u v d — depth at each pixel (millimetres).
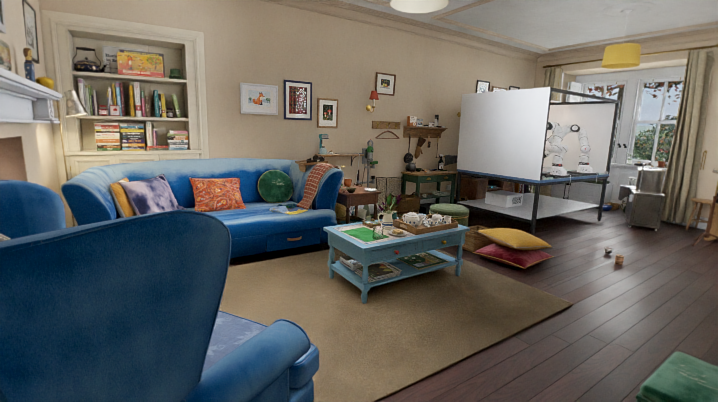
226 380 830
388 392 1664
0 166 1900
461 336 2144
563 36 5317
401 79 5157
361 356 1937
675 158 5020
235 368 864
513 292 2770
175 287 689
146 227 621
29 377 507
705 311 2530
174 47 3746
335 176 3628
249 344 959
